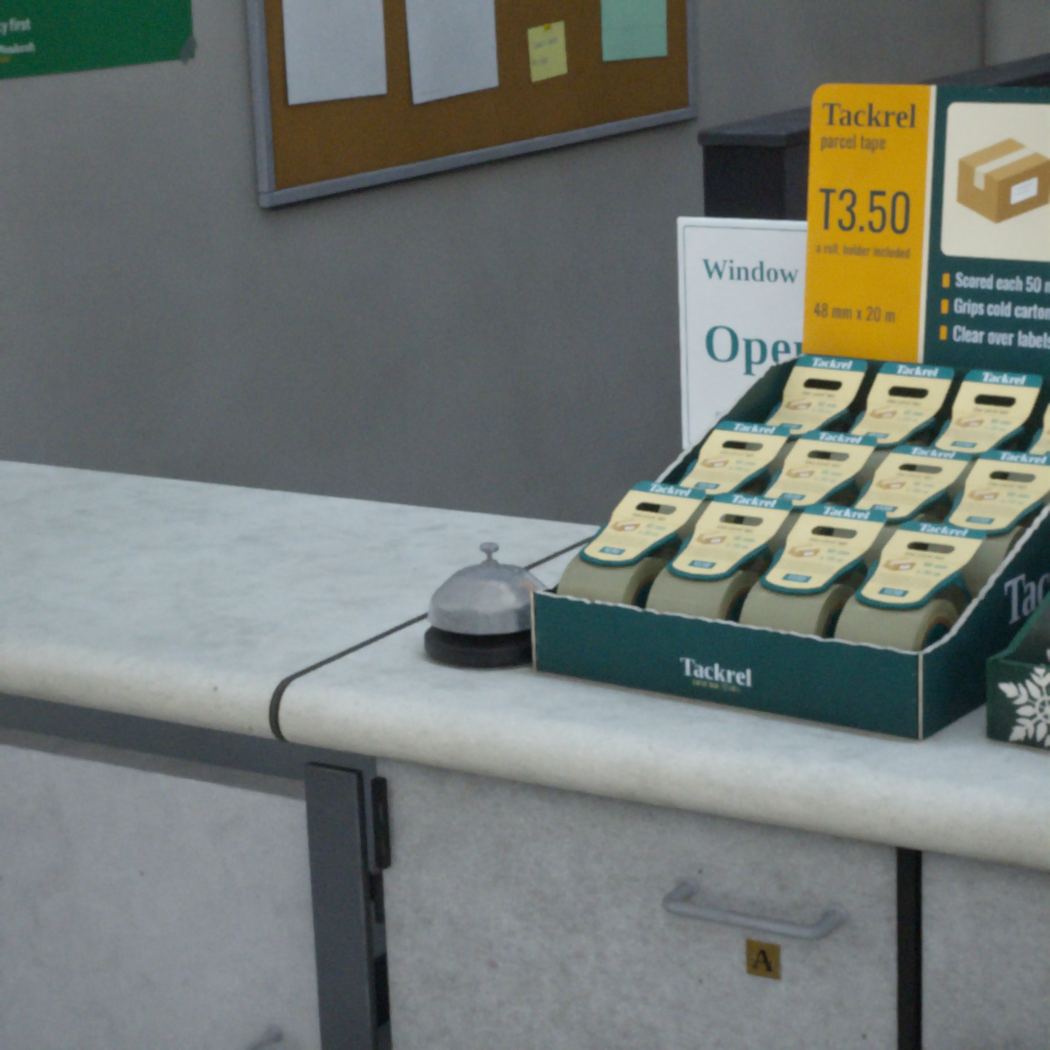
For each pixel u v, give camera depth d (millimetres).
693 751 1418
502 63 3639
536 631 1556
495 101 3633
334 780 1646
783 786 1384
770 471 1692
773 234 1864
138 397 3048
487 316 3687
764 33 4345
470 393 3668
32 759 1800
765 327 1885
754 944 1521
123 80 2972
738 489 1620
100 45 2932
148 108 3014
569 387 3904
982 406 1663
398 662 1592
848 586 1480
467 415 3667
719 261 1892
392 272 3473
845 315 1755
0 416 2851
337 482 3411
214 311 3155
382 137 3406
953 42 5041
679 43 4075
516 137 3689
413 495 3568
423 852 1637
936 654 1413
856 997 1494
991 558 1497
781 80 4416
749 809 1398
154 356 3066
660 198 4091
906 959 1465
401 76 3430
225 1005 1757
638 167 4021
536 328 3805
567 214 3850
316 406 3354
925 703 1409
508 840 1599
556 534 1883
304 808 1680
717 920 1489
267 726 1563
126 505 2024
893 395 1743
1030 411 1644
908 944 1462
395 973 1672
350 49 3324
